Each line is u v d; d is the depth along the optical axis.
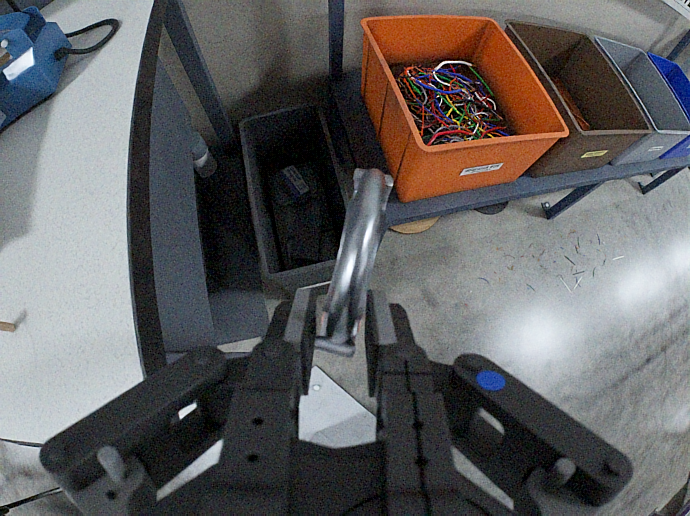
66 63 0.275
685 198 1.276
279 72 0.887
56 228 0.221
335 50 0.750
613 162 0.815
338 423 1.012
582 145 0.630
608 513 0.869
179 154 0.550
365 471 0.056
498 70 0.703
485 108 0.694
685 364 1.034
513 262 1.160
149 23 0.283
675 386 1.009
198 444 0.079
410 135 0.576
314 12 0.701
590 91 0.758
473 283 1.140
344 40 0.819
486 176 0.717
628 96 0.616
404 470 0.050
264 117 0.771
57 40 0.236
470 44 0.724
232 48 0.749
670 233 1.211
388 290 1.132
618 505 0.874
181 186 0.537
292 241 0.875
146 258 0.241
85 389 0.190
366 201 0.094
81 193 0.228
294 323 0.106
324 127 0.757
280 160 0.968
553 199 1.229
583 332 1.093
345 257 0.092
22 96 0.228
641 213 1.231
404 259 1.158
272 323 0.113
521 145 0.586
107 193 0.228
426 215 0.785
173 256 0.448
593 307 1.117
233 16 0.649
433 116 0.719
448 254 1.164
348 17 0.739
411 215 0.770
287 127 0.832
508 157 0.633
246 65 0.824
